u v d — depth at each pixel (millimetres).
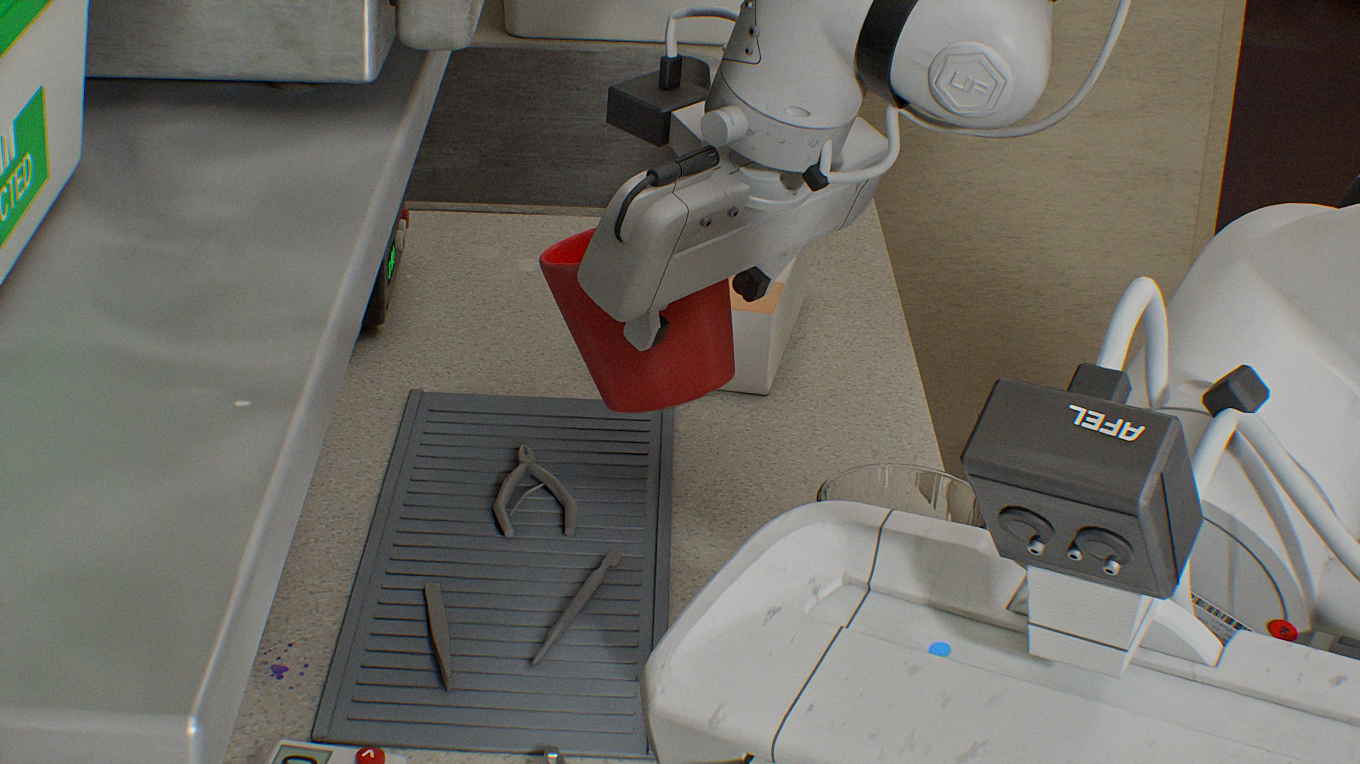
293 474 437
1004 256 2501
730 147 1096
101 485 418
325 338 489
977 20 1010
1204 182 2461
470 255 1620
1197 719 472
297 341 486
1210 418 516
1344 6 6239
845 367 1461
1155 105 2423
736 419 1380
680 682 505
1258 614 511
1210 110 2426
